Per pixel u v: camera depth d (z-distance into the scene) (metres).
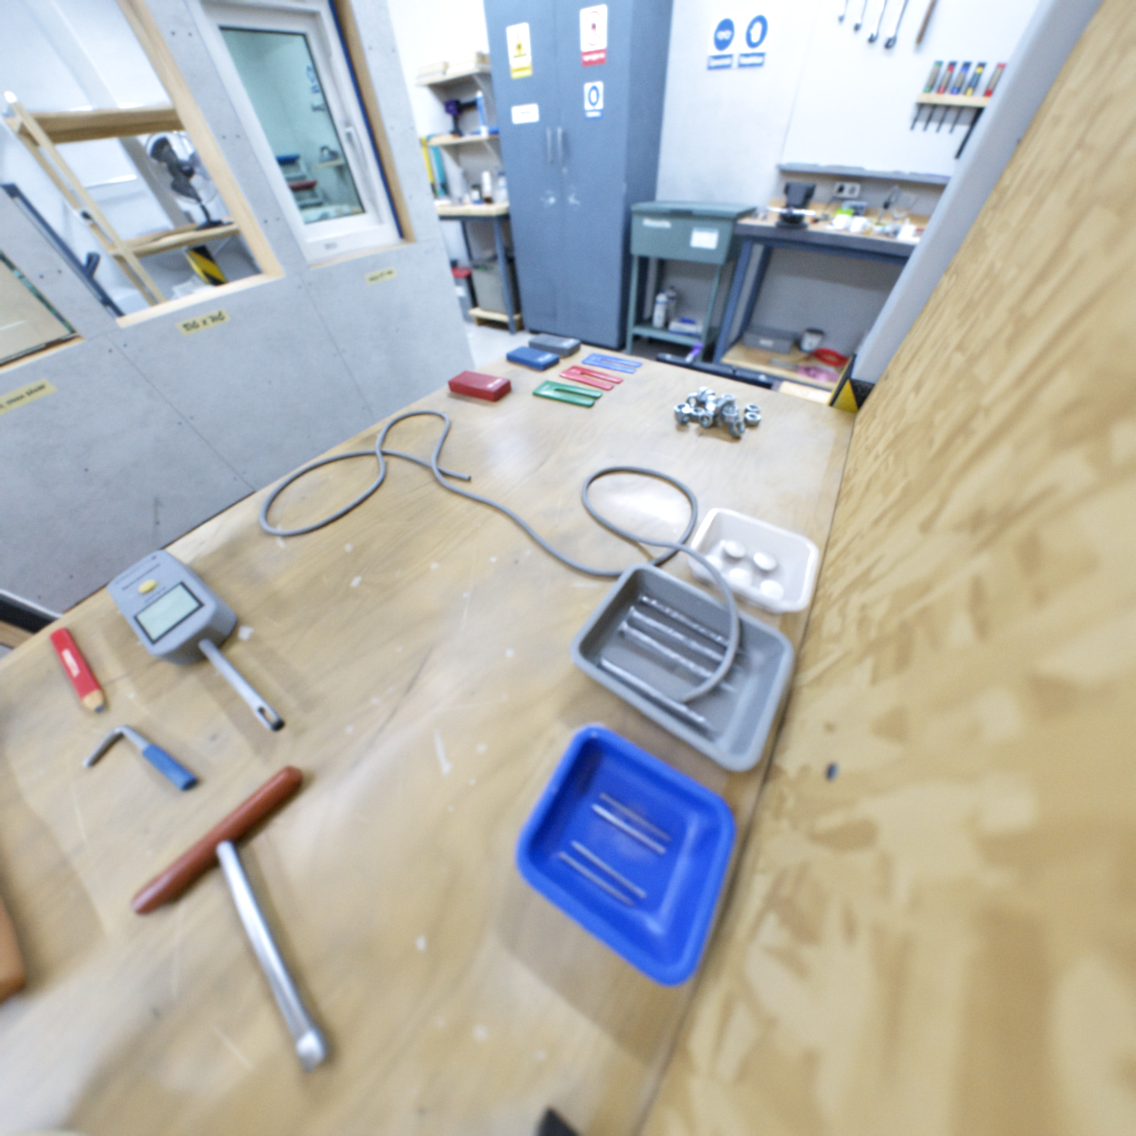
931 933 0.069
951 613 0.116
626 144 1.772
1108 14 0.163
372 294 1.328
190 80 0.714
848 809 0.118
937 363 0.238
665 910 0.159
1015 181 0.217
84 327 0.771
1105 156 0.122
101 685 0.235
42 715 0.220
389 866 0.174
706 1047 0.115
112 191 2.560
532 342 0.598
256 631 0.264
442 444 0.422
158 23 0.631
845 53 1.372
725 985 0.127
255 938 0.147
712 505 0.343
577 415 0.458
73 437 0.835
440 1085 0.125
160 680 0.238
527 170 2.119
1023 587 0.091
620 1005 0.141
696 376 0.528
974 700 0.091
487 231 3.038
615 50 1.511
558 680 0.236
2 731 0.212
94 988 0.137
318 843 0.180
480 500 0.350
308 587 0.290
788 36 1.438
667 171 2.091
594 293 2.471
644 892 0.162
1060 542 0.085
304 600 0.282
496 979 0.147
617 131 1.748
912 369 0.293
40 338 0.749
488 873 0.172
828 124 1.572
